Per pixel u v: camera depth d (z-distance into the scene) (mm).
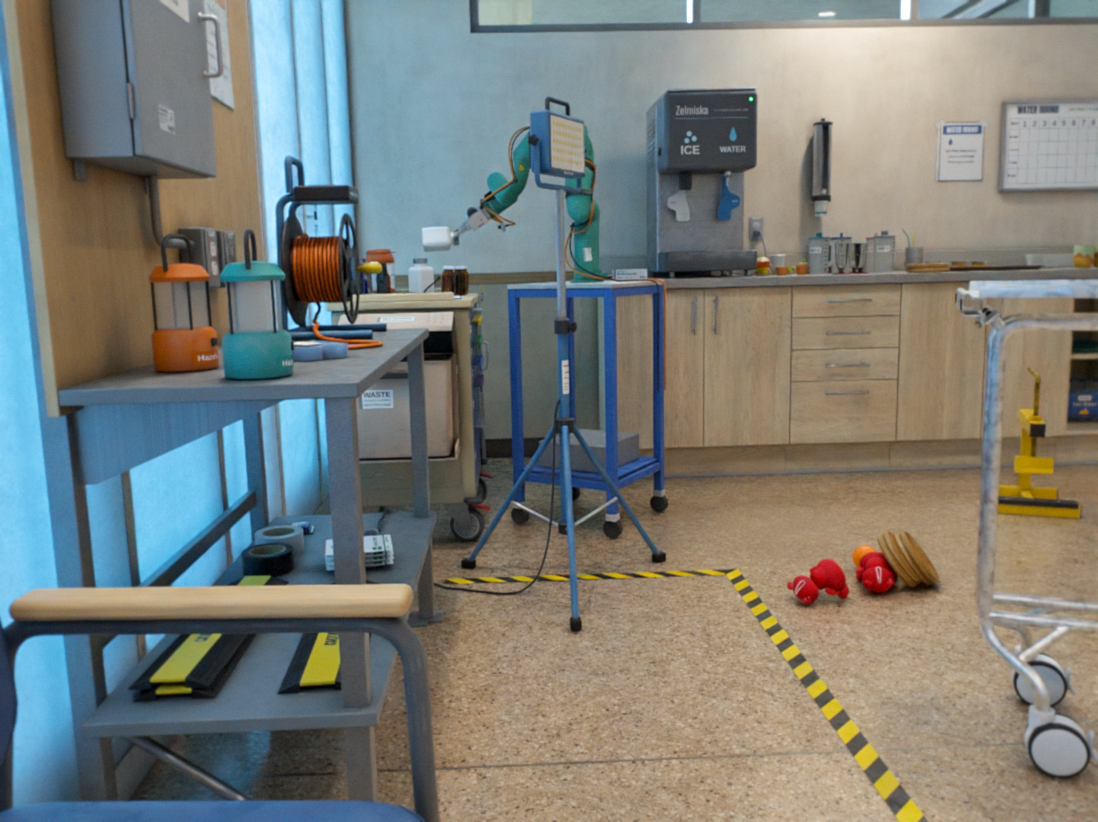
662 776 1788
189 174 1668
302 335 2158
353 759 1472
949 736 1911
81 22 1362
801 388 4167
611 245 4656
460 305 3142
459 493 3254
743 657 2315
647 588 2821
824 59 4560
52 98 1357
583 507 3777
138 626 925
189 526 2141
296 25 3401
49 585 1495
